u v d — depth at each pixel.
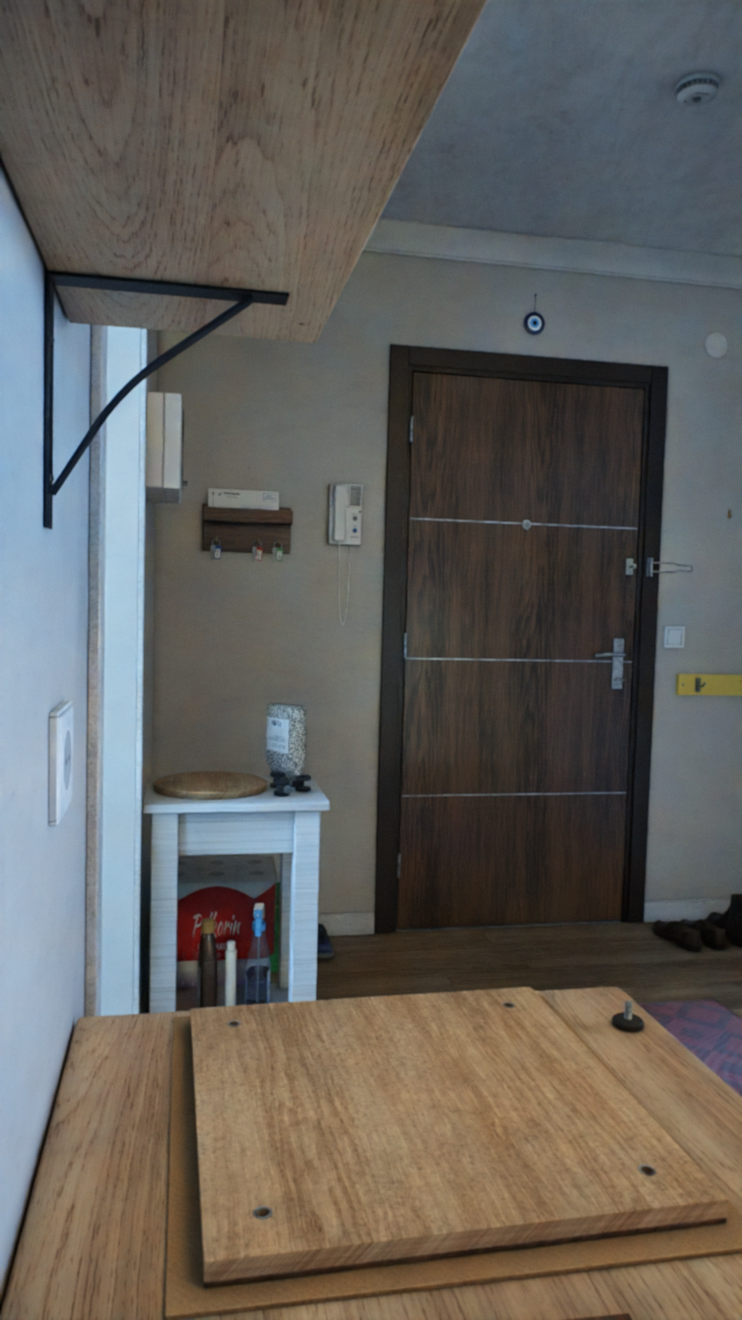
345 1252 0.583
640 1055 0.888
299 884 2.197
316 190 0.534
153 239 0.613
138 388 2.017
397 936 3.313
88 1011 1.038
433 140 2.583
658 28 2.063
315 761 3.263
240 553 3.168
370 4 0.368
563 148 2.609
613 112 2.414
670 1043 0.915
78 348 0.892
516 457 3.333
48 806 0.736
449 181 2.829
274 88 0.430
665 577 3.473
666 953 3.216
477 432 3.300
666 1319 0.557
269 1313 0.553
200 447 3.120
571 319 3.340
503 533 3.341
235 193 0.541
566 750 3.441
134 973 2.095
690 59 2.175
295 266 0.656
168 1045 0.884
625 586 3.444
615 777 3.485
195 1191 0.660
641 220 3.074
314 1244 0.583
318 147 0.484
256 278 0.682
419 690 3.319
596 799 3.476
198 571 3.145
